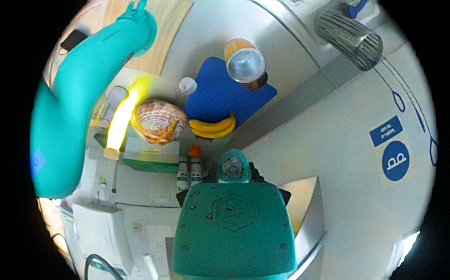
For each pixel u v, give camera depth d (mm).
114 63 71
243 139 585
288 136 385
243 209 89
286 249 52
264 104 426
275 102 422
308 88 305
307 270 179
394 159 81
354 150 190
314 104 290
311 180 286
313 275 150
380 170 116
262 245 57
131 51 98
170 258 168
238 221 78
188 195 105
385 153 108
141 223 572
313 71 272
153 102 300
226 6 116
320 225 200
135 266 333
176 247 54
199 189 113
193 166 870
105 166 553
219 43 201
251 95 377
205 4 106
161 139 370
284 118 388
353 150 193
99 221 253
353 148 193
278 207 89
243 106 428
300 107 333
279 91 367
